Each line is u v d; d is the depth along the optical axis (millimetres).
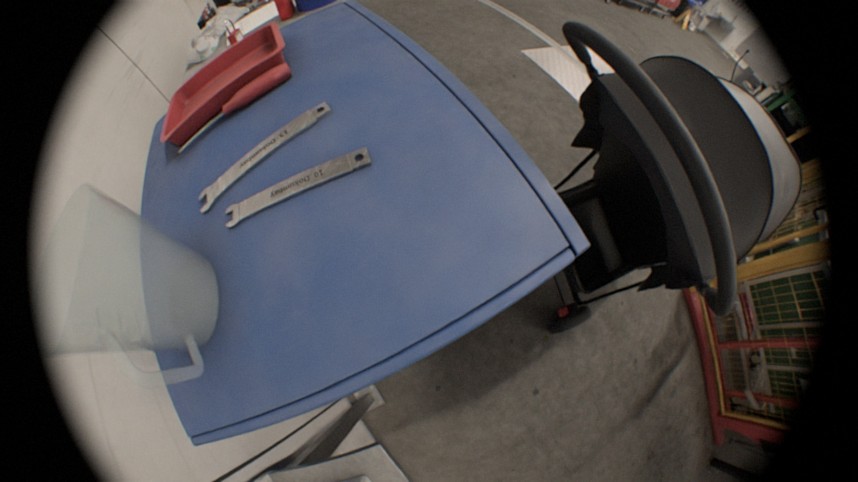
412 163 219
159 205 216
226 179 214
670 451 838
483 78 1460
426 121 231
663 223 396
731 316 1051
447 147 223
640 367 1029
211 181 220
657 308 1105
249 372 175
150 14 286
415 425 998
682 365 1004
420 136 226
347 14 299
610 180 629
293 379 176
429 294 193
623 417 961
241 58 274
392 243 202
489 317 190
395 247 202
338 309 190
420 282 195
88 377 100
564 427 975
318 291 193
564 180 913
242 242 203
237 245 202
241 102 232
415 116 232
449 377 1053
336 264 198
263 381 174
